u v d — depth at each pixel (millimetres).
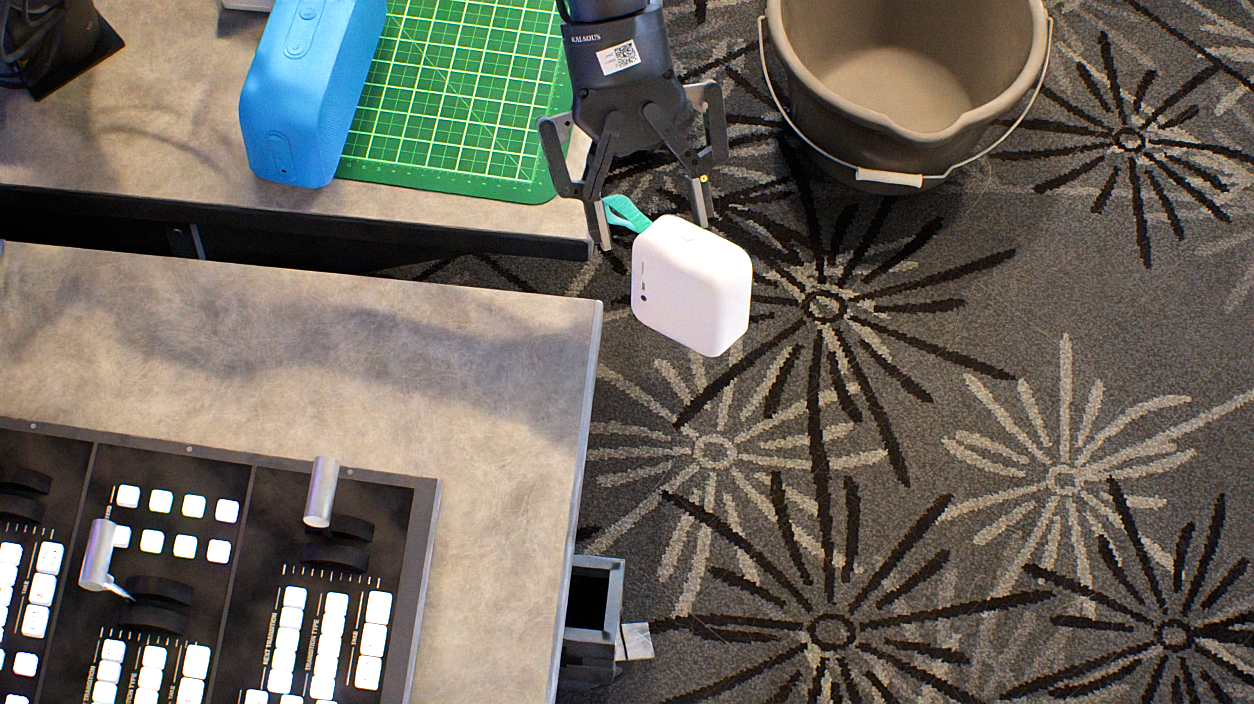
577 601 2103
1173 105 2629
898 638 2253
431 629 1452
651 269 1458
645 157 2564
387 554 1460
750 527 2317
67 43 1658
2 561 1423
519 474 1514
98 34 1690
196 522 1457
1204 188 2565
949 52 2596
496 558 1481
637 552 2298
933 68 2629
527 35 1713
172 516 1457
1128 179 2568
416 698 1426
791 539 2310
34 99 1673
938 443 2375
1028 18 2406
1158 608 2276
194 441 1521
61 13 1597
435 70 1693
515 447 1525
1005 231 2523
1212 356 2441
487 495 1505
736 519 2321
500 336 1572
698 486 2340
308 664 1413
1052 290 2482
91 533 1391
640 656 2136
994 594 2281
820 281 2480
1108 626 2264
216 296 1584
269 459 1488
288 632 1418
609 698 2212
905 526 2321
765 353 2429
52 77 1681
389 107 1673
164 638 1412
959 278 2487
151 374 1548
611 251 2494
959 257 2502
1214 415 2401
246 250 1737
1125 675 2235
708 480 2345
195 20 1718
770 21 2372
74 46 1666
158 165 1643
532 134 1663
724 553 2300
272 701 1398
